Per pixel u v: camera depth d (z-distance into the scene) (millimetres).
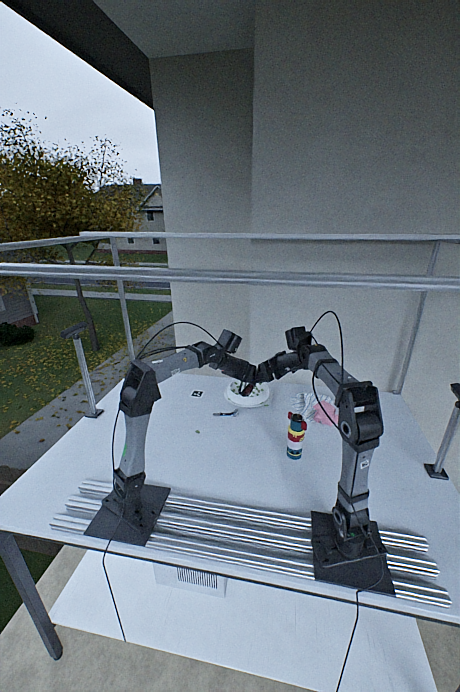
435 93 1116
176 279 498
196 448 1202
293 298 1522
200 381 1683
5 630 1387
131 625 1215
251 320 1615
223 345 979
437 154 1184
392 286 441
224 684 1224
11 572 1046
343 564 769
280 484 1041
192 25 1760
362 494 733
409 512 944
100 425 1336
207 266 2634
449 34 1051
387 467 1110
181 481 1054
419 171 1216
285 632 1192
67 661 1290
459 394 950
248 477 1069
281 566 773
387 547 846
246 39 1900
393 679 1076
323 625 1212
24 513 947
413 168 1216
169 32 1827
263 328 1619
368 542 805
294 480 1057
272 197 1358
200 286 2721
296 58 1153
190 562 814
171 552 832
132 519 876
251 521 914
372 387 687
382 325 1488
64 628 1390
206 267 2639
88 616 1243
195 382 1673
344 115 1192
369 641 1168
